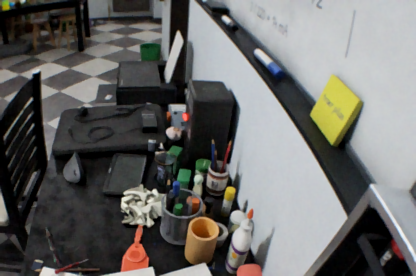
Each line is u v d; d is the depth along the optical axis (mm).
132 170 1002
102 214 908
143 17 4831
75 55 3659
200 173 981
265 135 712
